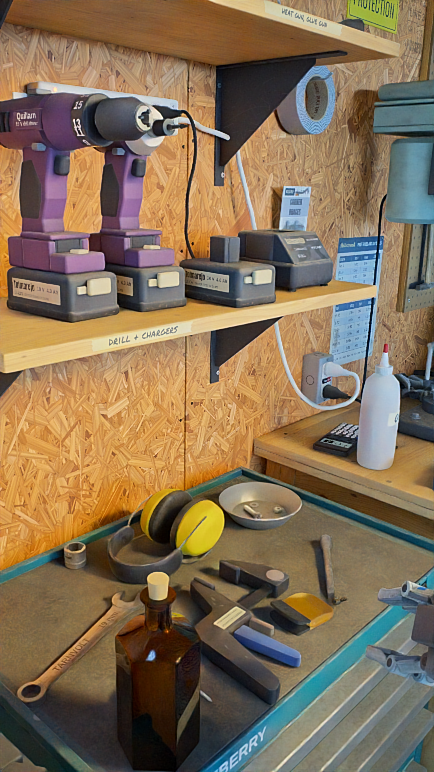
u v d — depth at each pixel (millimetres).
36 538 1048
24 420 984
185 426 1249
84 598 931
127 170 833
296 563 1029
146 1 718
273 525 1114
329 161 1399
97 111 684
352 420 1529
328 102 1265
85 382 1052
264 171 1256
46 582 966
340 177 1441
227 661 787
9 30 843
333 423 1505
